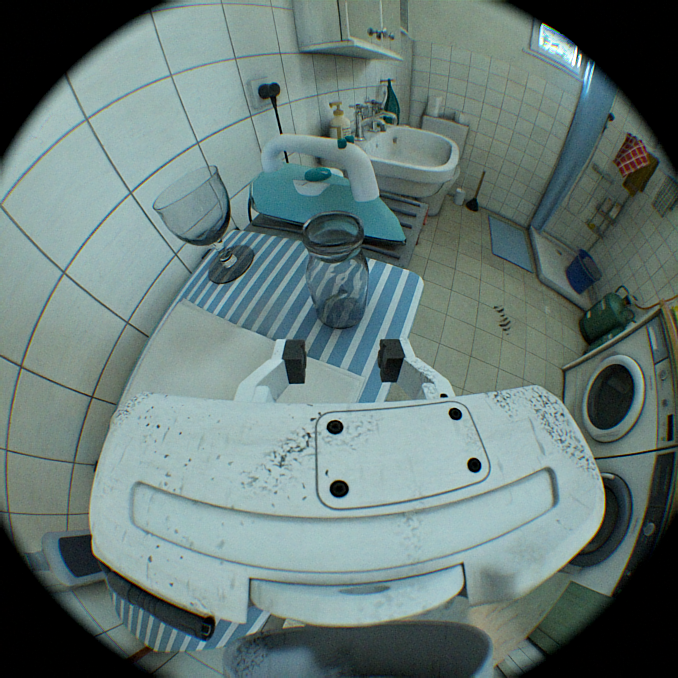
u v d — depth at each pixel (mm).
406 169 497
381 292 277
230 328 269
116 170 147
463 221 1590
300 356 106
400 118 1073
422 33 429
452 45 441
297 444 63
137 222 226
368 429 67
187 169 257
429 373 95
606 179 532
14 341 75
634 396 347
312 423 68
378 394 228
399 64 620
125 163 153
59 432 153
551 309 1195
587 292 1193
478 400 73
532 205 1328
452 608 141
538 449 53
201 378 246
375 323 260
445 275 1353
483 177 1346
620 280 766
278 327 268
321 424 68
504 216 1624
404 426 67
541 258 1296
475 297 1272
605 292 970
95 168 114
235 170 351
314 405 75
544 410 65
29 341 102
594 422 579
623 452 323
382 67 527
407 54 606
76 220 128
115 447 51
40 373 123
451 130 1082
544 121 606
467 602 141
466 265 1382
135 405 67
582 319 1134
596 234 955
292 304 280
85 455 203
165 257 308
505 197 1449
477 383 1059
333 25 145
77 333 185
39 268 97
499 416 66
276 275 302
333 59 319
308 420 69
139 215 224
